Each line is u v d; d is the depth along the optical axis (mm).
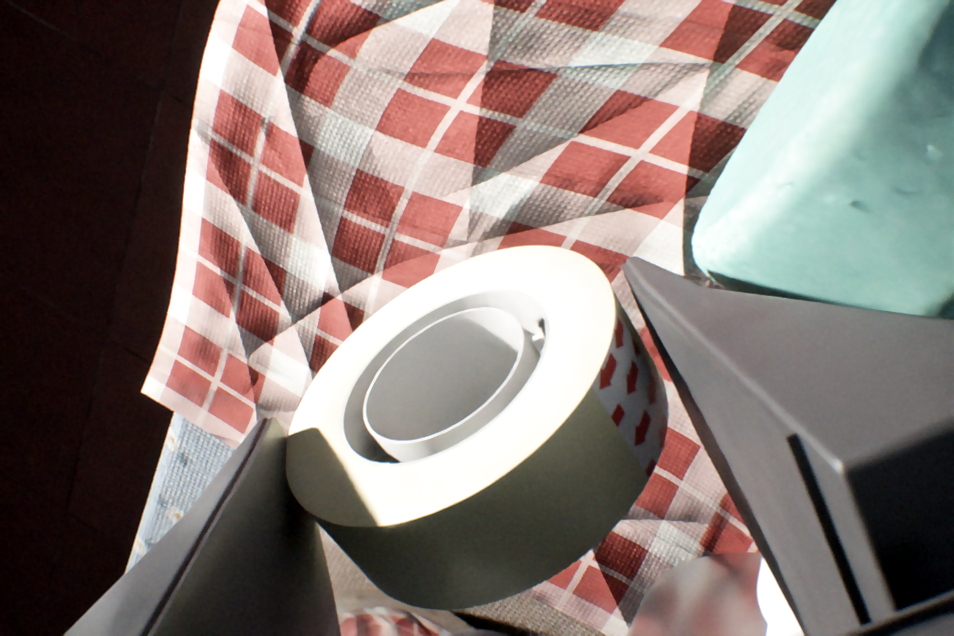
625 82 197
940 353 85
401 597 146
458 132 215
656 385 147
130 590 115
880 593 81
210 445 294
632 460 138
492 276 163
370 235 236
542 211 218
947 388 80
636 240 214
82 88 1350
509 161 214
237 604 122
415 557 135
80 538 1880
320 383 166
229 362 272
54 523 1885
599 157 207
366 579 301
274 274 252
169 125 1332
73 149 1409
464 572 135
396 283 241
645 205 209
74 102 1367
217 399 281
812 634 121
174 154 1353
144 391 290
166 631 105
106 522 1827
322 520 139
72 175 1434
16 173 1469
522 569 135
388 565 139
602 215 213
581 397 130
